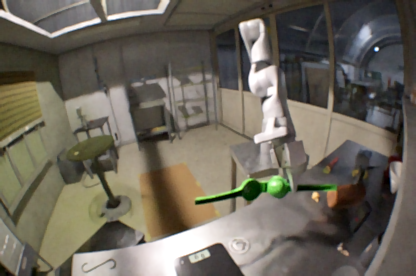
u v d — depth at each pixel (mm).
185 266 363
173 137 3704
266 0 1655
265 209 558
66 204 1656
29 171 1194
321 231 395
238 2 1815
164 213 1650
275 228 467
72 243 1095
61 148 2312
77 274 278
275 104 379
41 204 1269
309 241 377
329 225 404
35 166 1354
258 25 533
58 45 1859
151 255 411
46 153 1716
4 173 711
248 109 3115
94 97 2982
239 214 558
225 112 3921
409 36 346
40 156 1533
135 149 3276
